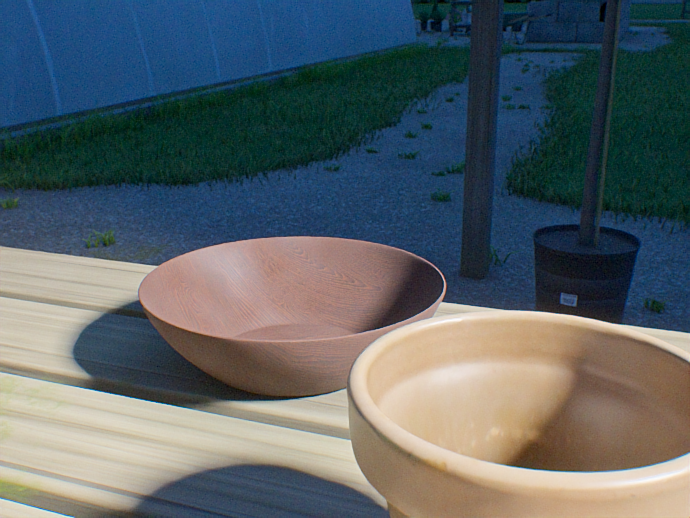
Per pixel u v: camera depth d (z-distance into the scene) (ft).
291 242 1.833
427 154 17.016
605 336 0.926
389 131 19.895
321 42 34.561
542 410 0.966
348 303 1.765
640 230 11.470
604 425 0.926
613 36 7.157
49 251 10.784
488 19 8.686
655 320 8.334
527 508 0.646
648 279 9.520
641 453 0.883
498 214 12.368
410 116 22.282
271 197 13.539
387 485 0.728
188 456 1.273
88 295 1.962
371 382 0.857
